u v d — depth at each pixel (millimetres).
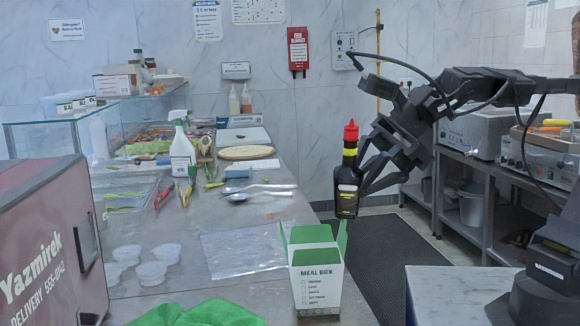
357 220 3820
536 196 3243
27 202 589
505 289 969
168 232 1275
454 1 3820
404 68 3890
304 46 3686
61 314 655
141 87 2604
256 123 3131
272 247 1134
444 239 3350
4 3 3377
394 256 3121
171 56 3612
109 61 3560
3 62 3462
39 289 597
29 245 581
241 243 1170
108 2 3465
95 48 3525
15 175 701
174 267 1057
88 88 3583
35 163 773
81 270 753
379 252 3195
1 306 511
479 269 1061
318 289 814
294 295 816
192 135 2891
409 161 649
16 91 3518
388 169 4079
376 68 3857
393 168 4083
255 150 2237
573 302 761
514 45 3350
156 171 1987
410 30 3824
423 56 3889
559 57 2916
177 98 3691
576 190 808
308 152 3942
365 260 3085
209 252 1127
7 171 728
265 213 1383
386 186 664
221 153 2210
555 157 2064
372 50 3818
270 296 905
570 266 762
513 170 2445
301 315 831
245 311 853
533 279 839
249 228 1269
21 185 625
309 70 3784
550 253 807
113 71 2476
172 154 1859
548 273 806
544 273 814
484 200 2942
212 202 1519
